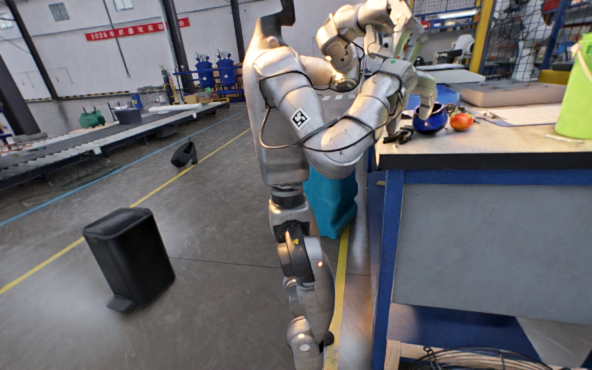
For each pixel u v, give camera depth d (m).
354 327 1.239
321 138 0.404
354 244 1.792
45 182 3.559
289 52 0.446
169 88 10.863
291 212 0.692
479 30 1.936
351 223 2.021
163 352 1.209
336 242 1.830
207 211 2.400
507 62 4.276
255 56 0.509
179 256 1.843
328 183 1.697
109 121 8.548
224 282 1.580
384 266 0.789
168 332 1.302
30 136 6.538
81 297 1.569
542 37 1.901
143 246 1.379
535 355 0.900
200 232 2.097
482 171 0.617
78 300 1.550
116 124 5.837
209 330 1.293
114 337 1.303
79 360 1.212
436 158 0.595
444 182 0.648
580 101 0.571
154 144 4.987
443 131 0.734
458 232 0.736
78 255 1.960
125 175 3.518
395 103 0.459
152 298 1.462
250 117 0.565
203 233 2.080
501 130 0.695
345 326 1.248
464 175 0.630
